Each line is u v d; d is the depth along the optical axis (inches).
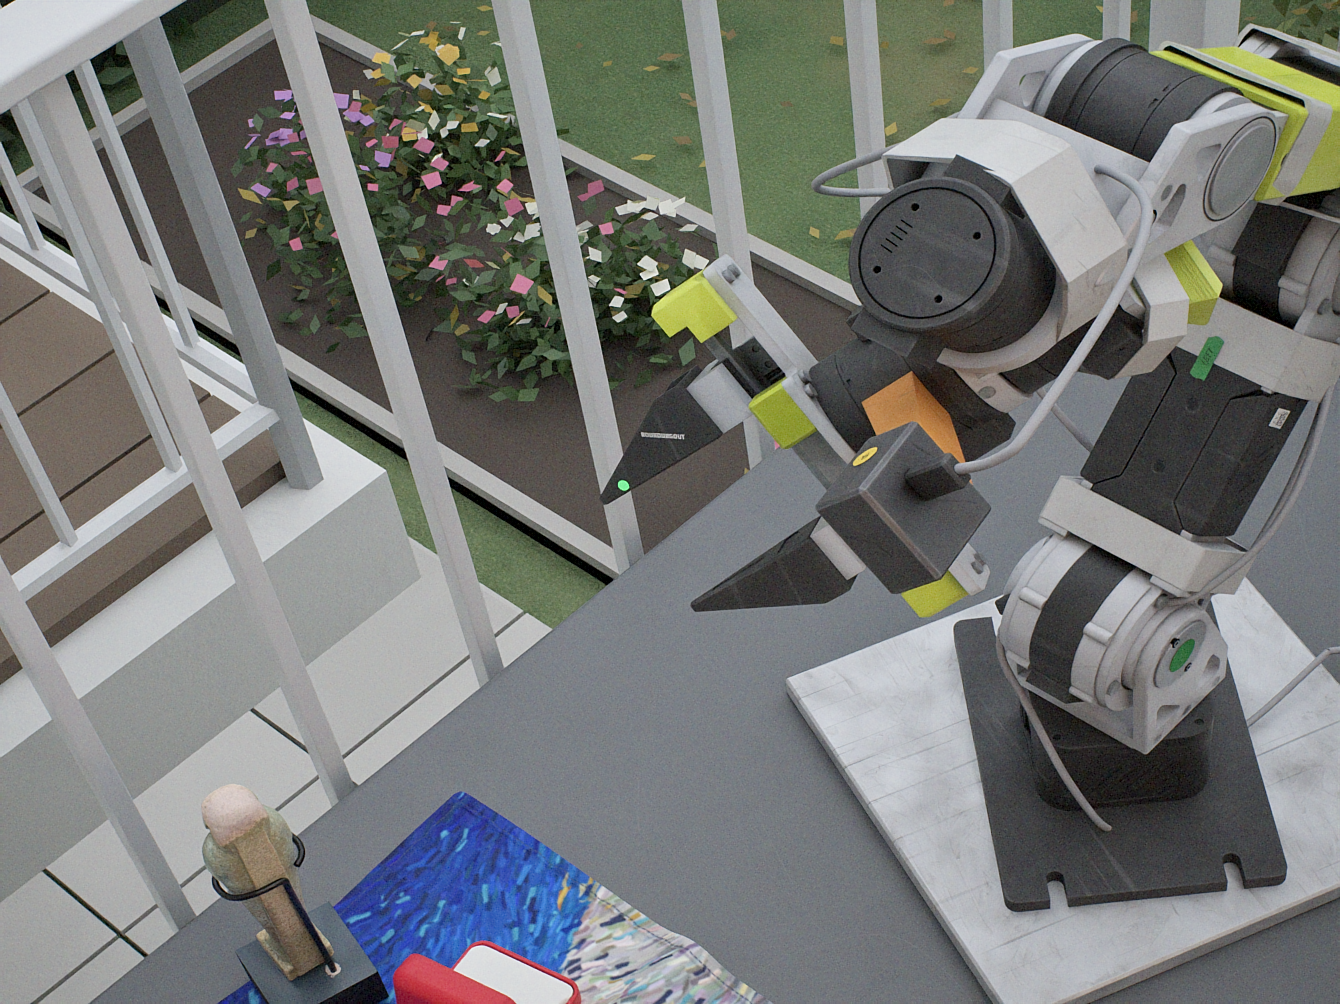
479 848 48.52
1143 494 42.20
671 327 35.88
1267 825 45.79
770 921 46.67
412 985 43.70
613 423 52.12
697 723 50.03
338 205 42.66
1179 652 42.71
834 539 36.36
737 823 48.26
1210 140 33.19
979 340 33.16
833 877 47.17
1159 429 42.06
